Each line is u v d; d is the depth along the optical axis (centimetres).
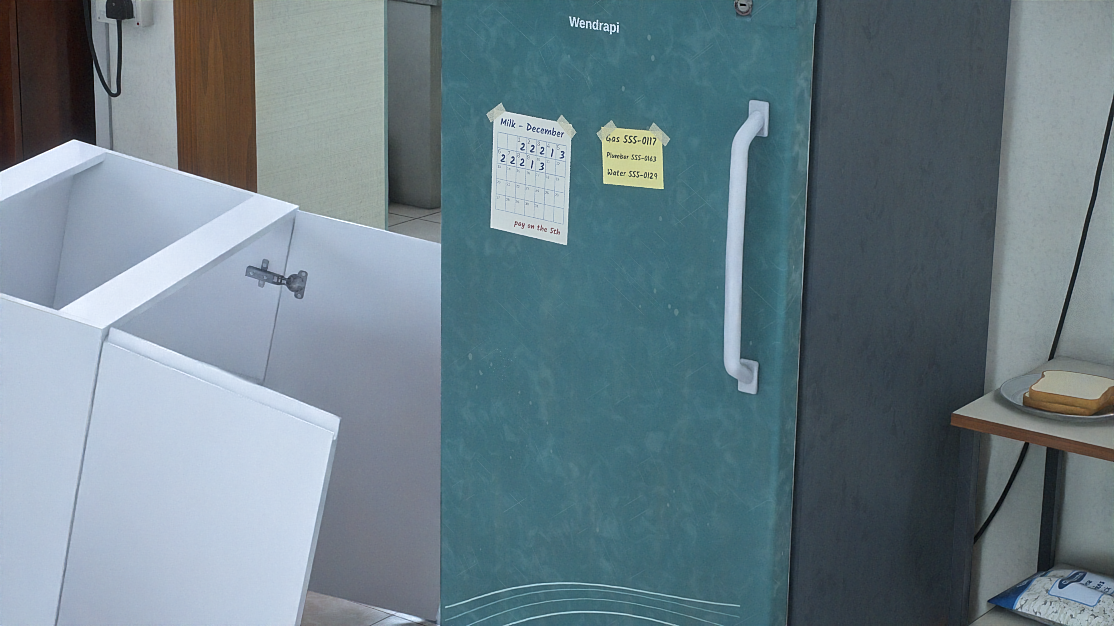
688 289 305.6
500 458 331.3
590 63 307.2
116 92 452.2
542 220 317.5
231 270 423.9
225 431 339.9
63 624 360.4
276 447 336.8
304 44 479.7
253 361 427.7
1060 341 348.7
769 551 307.1
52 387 349.4
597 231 312.4
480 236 324.7
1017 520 359.6
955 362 341.1
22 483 355.2
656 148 303.7
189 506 345.5
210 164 451.0
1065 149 341.6
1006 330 353.7
